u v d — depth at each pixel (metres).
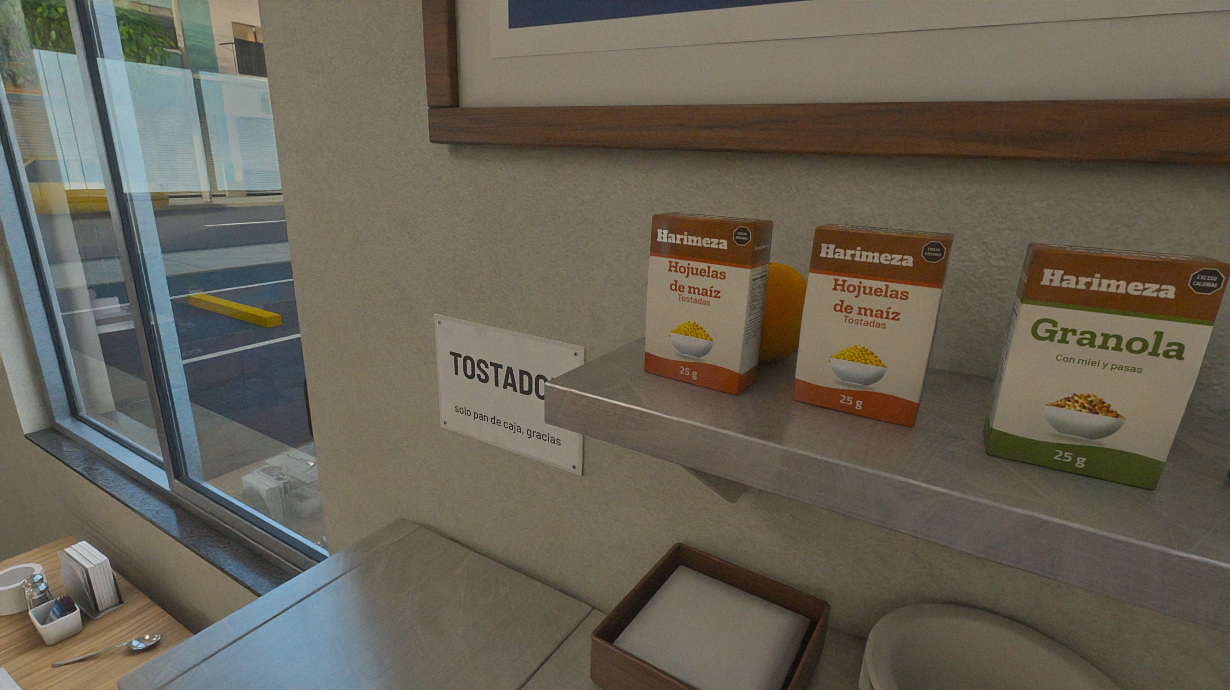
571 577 0.710
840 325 0.347
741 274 0.357
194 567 1.329
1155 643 0.420
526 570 0.749
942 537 0.283
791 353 0.433
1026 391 0.296
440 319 0.715
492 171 0.625
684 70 0.483
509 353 0.670
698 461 0.343
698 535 0.600
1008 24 0.371
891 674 0.396
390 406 0.814
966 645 0.447
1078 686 0.402
